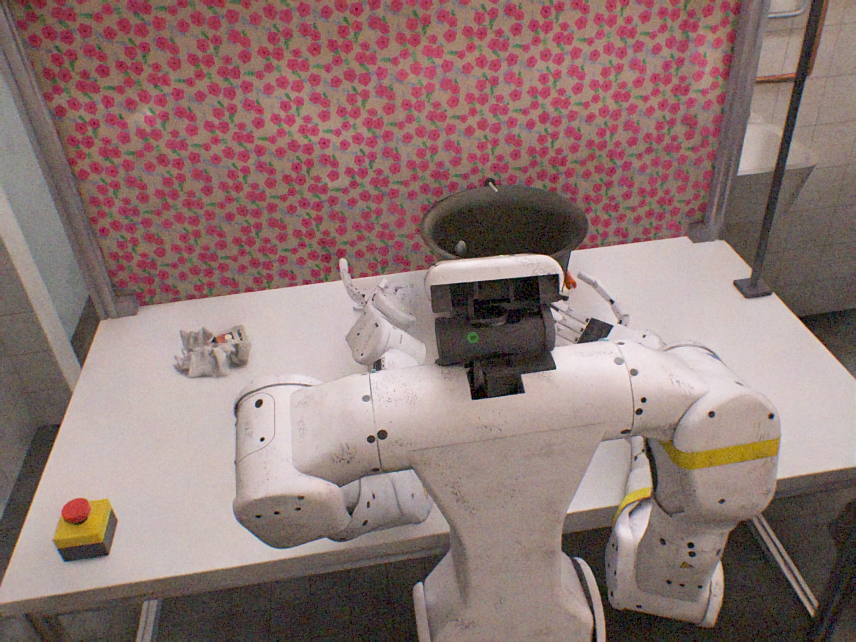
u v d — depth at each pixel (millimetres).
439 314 1595
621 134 1622
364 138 1539
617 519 987
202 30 1372
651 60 1536
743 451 727
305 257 1678
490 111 1547
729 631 1746
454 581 858
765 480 746
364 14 1399
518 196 1545
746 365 1405
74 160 1474
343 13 1393
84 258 1562
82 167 1484
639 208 1738
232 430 1339
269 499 692
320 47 1421
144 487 1239
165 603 1891
